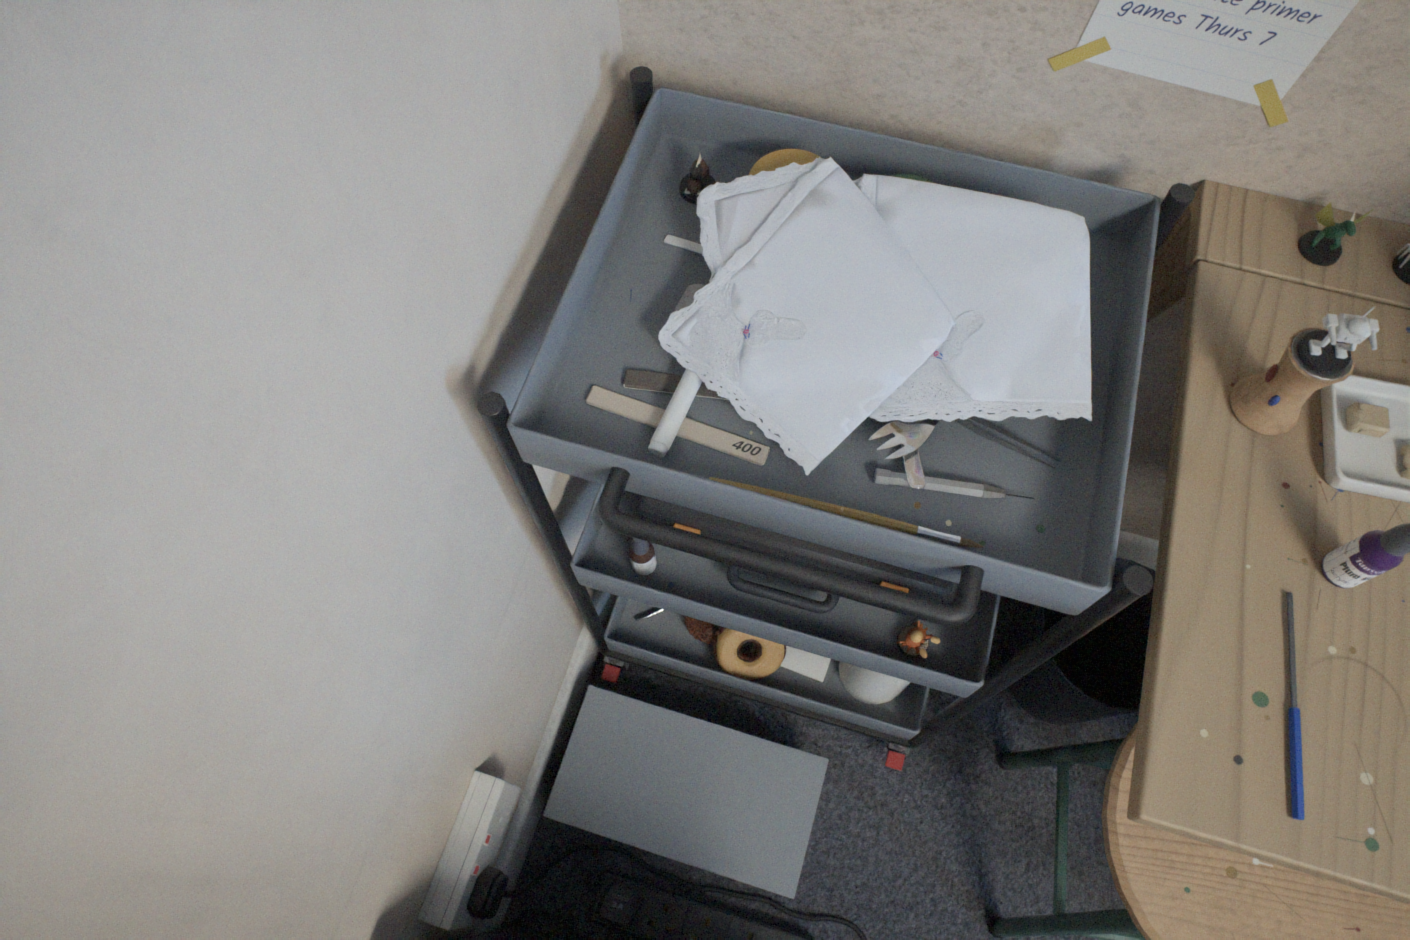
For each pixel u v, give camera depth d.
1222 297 0.674
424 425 0.608
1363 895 0.766
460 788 0.901
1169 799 0.533
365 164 0.461
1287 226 0.700
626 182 0.719
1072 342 0.634
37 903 0.373
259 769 0.518
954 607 0.571
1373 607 0.577
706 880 1.197
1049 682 1.120
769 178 0.691
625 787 1.133
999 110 0.723
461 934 1.054
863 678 1.064
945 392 0.638
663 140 0.778
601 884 1.165
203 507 0.410
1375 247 0.690
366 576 0.585
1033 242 0.651
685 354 0.664
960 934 1.165
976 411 0.634
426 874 0.868
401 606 0.650
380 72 0.452
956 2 0.652
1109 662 1.285
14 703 0.334
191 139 0.345
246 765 0.503
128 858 0.423
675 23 0.743
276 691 0.514
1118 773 0.814
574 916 1.182
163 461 0.377
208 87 0.346
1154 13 0.614
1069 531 0.628
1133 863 0.781
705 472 0.652
